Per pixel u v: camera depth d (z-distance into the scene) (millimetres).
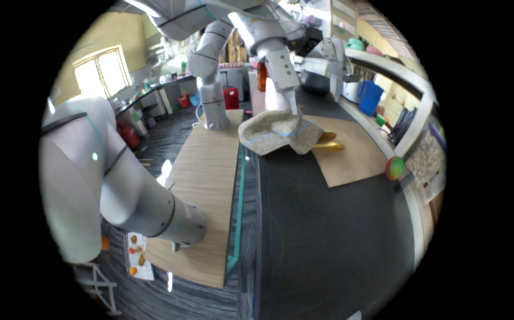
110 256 424
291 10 420
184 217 231
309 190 199
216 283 198
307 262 116
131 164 117
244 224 880
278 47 143
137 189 114
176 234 203
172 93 2275
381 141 253
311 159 247
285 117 242
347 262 92
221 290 505
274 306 72
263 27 112
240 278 581
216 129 629
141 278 405
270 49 148
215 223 322
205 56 294
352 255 97
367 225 123
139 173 127
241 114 735
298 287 90
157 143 1676
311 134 247
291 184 211
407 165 120
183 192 393
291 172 228
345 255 103
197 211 325
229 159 486
